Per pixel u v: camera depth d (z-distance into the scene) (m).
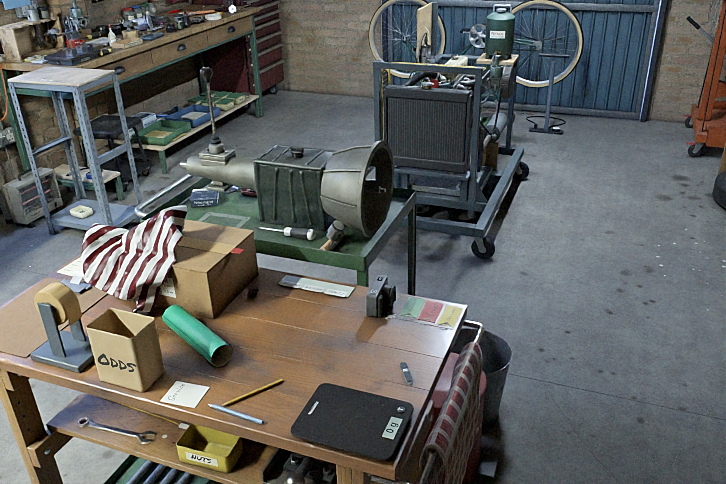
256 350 1.623
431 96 3.268
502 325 2.978
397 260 3.519
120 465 2.167
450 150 3.366
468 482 2.197
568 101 5.568
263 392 1.486
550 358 2.764
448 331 1.668
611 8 5.107
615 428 2.403
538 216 3.929
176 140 4.738
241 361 1.586
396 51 5.916
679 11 4.992
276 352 1.613
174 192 4.396
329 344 1.635
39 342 1.672
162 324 1.731
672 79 5.217
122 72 4.073
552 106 5.608
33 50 4.040
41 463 1.835
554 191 4.236
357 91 6.244
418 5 5.664
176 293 1.751
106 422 1.864
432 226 3.459
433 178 3.942
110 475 2.277
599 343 2.843
